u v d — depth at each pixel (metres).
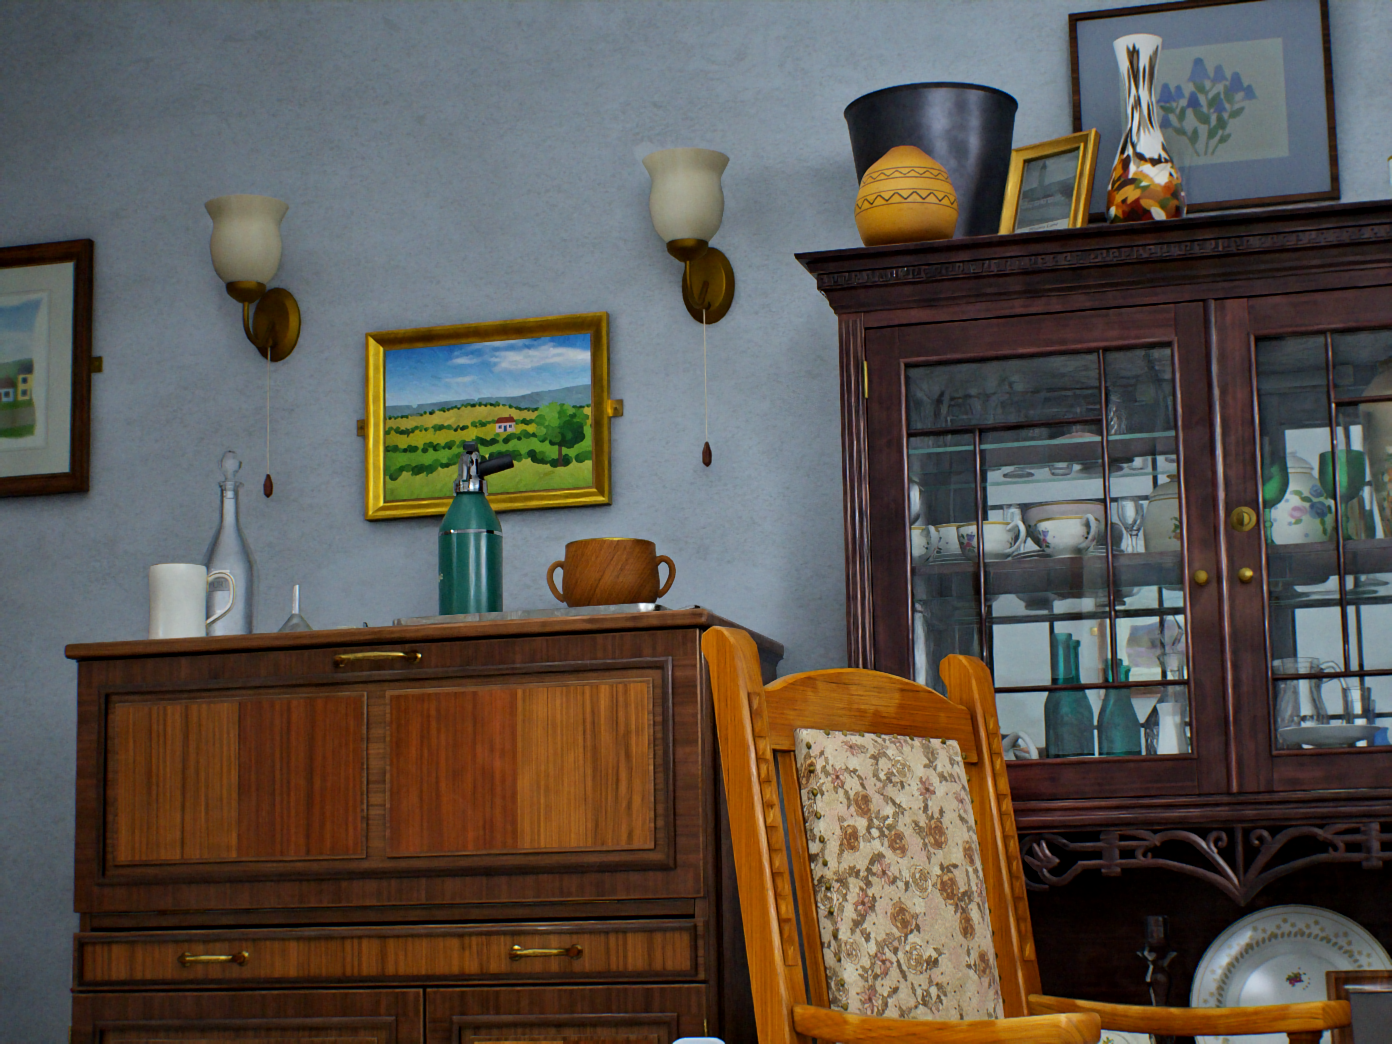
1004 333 3.531
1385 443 3.532
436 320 4.167
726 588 3.970
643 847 3.476
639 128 4.120
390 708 3.603
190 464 4.248
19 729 4.261
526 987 3.497
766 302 4.020
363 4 4.286
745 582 3.963
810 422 3.973
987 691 3.322
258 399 4.231
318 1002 3.573
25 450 4.329
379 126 4.245
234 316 4.266
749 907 2.932
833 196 4.016
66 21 4.436
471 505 3.826
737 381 4.014
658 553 4.008
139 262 4.328
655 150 4.107
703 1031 3.422
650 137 4.113
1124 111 3.898
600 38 4.162
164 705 3.698
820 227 4.015
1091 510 3.660
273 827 3.624
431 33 4.244
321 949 3.583
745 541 3.973
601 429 4.049
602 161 4.129
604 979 3.469
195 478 4.241
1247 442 3.421
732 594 3.966
